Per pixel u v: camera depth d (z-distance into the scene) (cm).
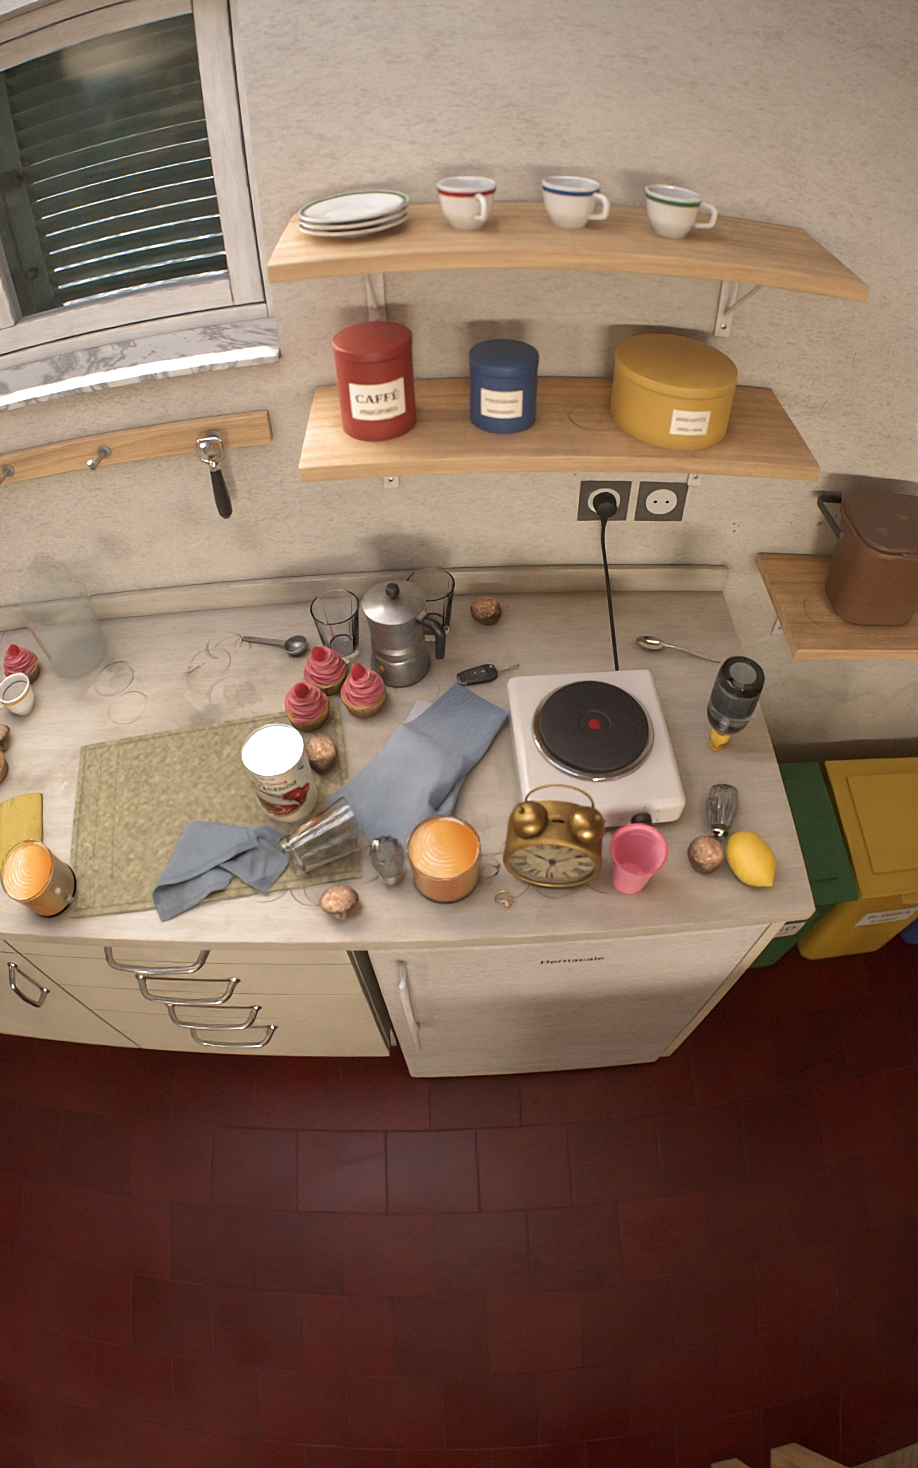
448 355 97.2
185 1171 157.1
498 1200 154.7
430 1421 122.8
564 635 126.2
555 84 65.7
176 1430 117.1
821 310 89.1
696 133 69.9
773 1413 117.5
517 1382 128.5
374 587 113.6
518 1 56.4
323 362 96.9
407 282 88.0
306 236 72.2
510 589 131.0
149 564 123.7
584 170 75.3
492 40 60.9
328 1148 161.9
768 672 152.0
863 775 165.1
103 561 122.1
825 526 121.3
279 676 122.4
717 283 87.4
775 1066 169.5
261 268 95.2
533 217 74.4
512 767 112.1
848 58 57.2
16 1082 166.7
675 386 82.8
